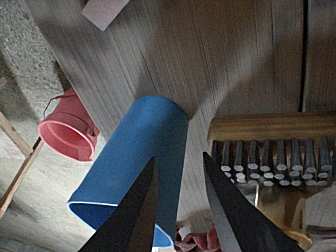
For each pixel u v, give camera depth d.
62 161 2.124
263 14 0.157
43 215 3.423
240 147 0.202
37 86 1.524
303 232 0.237
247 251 0.079
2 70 1.495
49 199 2.879
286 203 0.259
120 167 0.176
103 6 0.173
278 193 0.268
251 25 0.165
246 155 0.218
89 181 0.177
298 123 0.193
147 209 0.111
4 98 1.696
